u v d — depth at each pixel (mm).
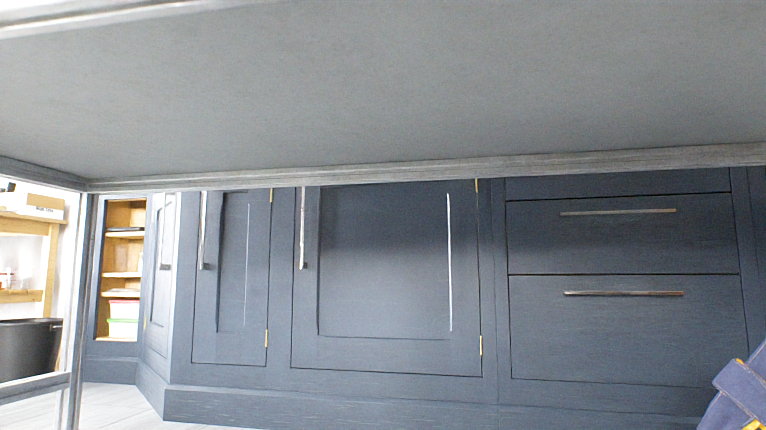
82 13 402
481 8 454
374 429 1296
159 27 488
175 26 486
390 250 1385
